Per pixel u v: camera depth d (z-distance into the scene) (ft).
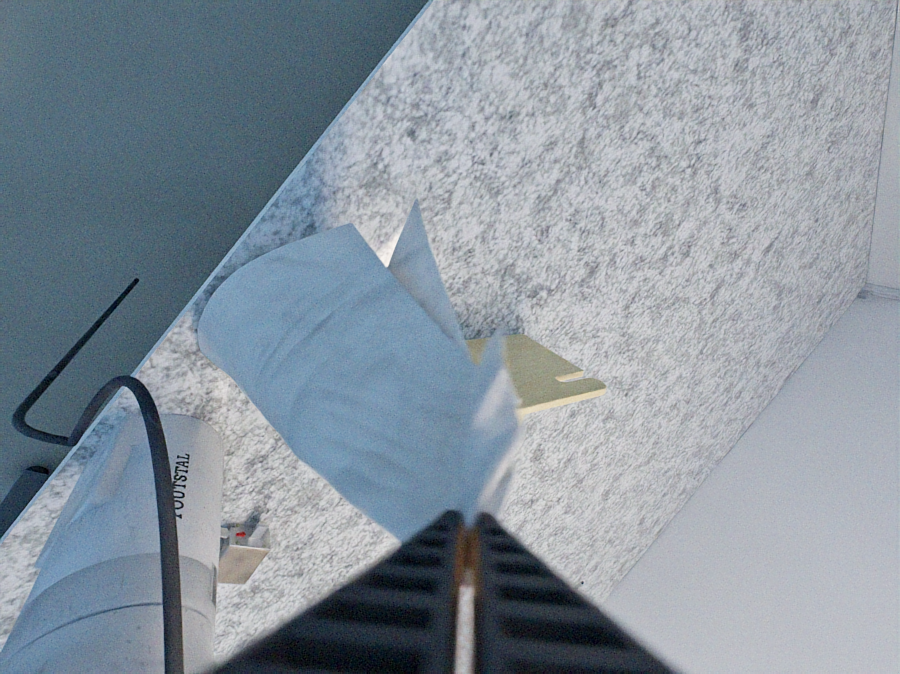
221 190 2.911
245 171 2.935
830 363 3.287
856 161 2.347
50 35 2.227
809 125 1.944
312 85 2.917
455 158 1.129
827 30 1.707
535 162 1.265
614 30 1.207
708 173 1.715
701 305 2.157
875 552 2.609
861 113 2.142
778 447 3.225
